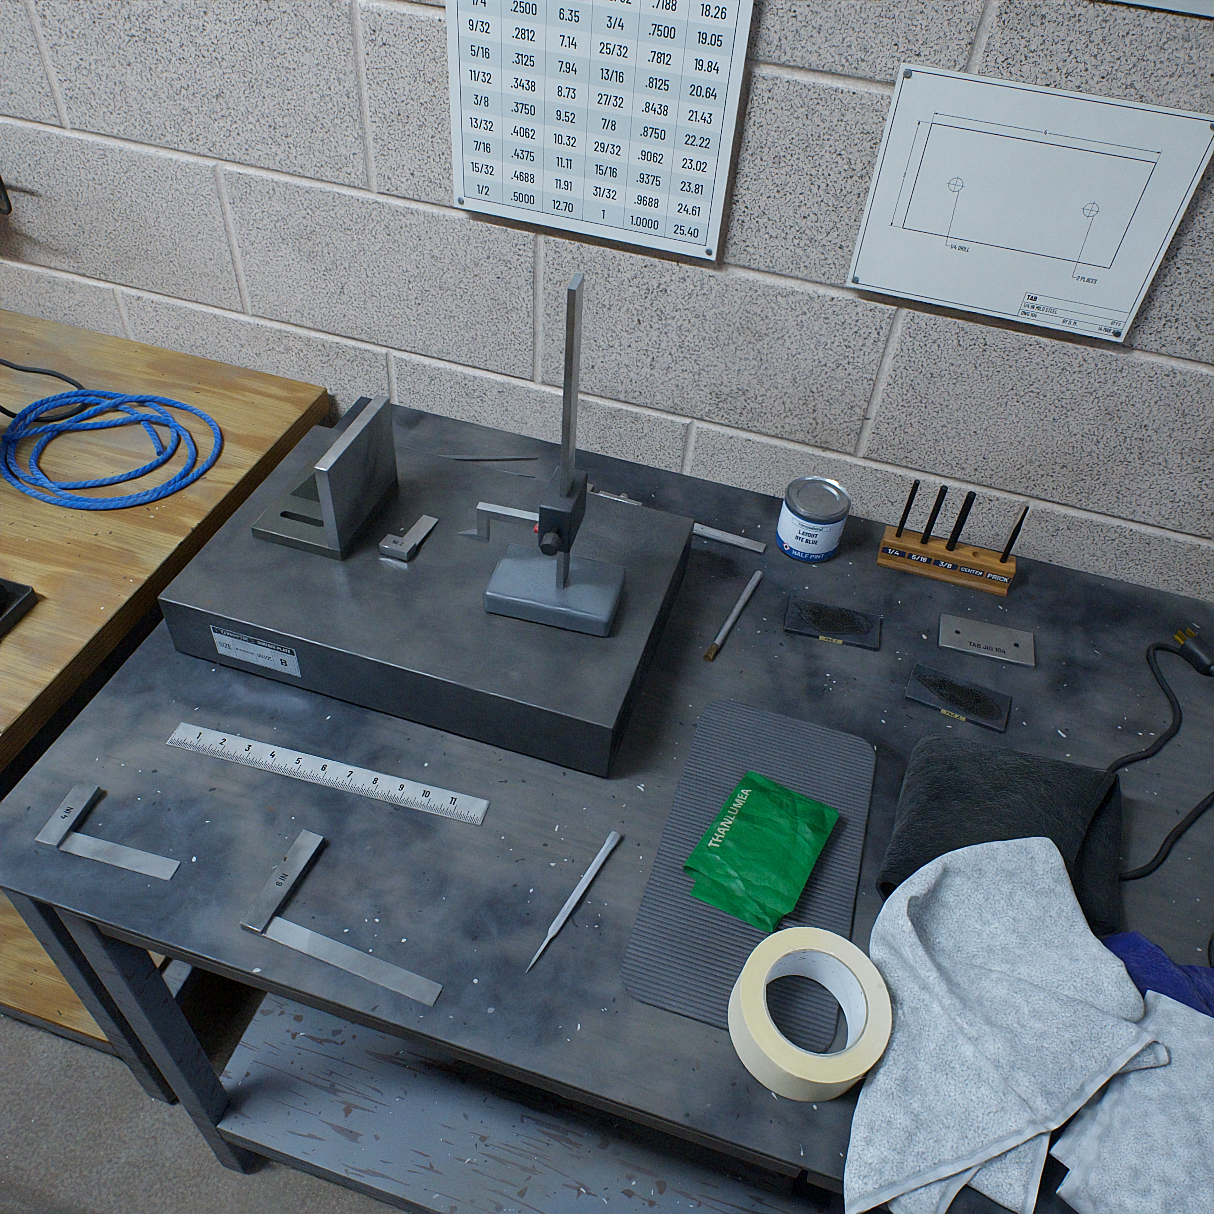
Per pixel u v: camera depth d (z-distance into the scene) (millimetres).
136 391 1337
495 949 830
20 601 1038
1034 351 1062
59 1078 1576
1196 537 1154
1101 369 1054
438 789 933
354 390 1376
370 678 953
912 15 893
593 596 969
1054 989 774
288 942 817
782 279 1094
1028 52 886
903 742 1010
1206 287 971
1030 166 934
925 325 1078
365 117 1112
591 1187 1322
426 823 909
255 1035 1446
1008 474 1167
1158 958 826
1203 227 937
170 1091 1539
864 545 1218
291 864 859
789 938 792
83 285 1395
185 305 1366
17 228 1361
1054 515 1185
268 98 1128
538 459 1293
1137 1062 734
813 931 798
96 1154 1506
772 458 1250
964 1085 742
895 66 924
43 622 1045
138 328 1419
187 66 1131
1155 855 937
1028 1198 710
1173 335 1010
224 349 1397
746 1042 755
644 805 938
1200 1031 761
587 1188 1321
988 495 1194
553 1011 798
